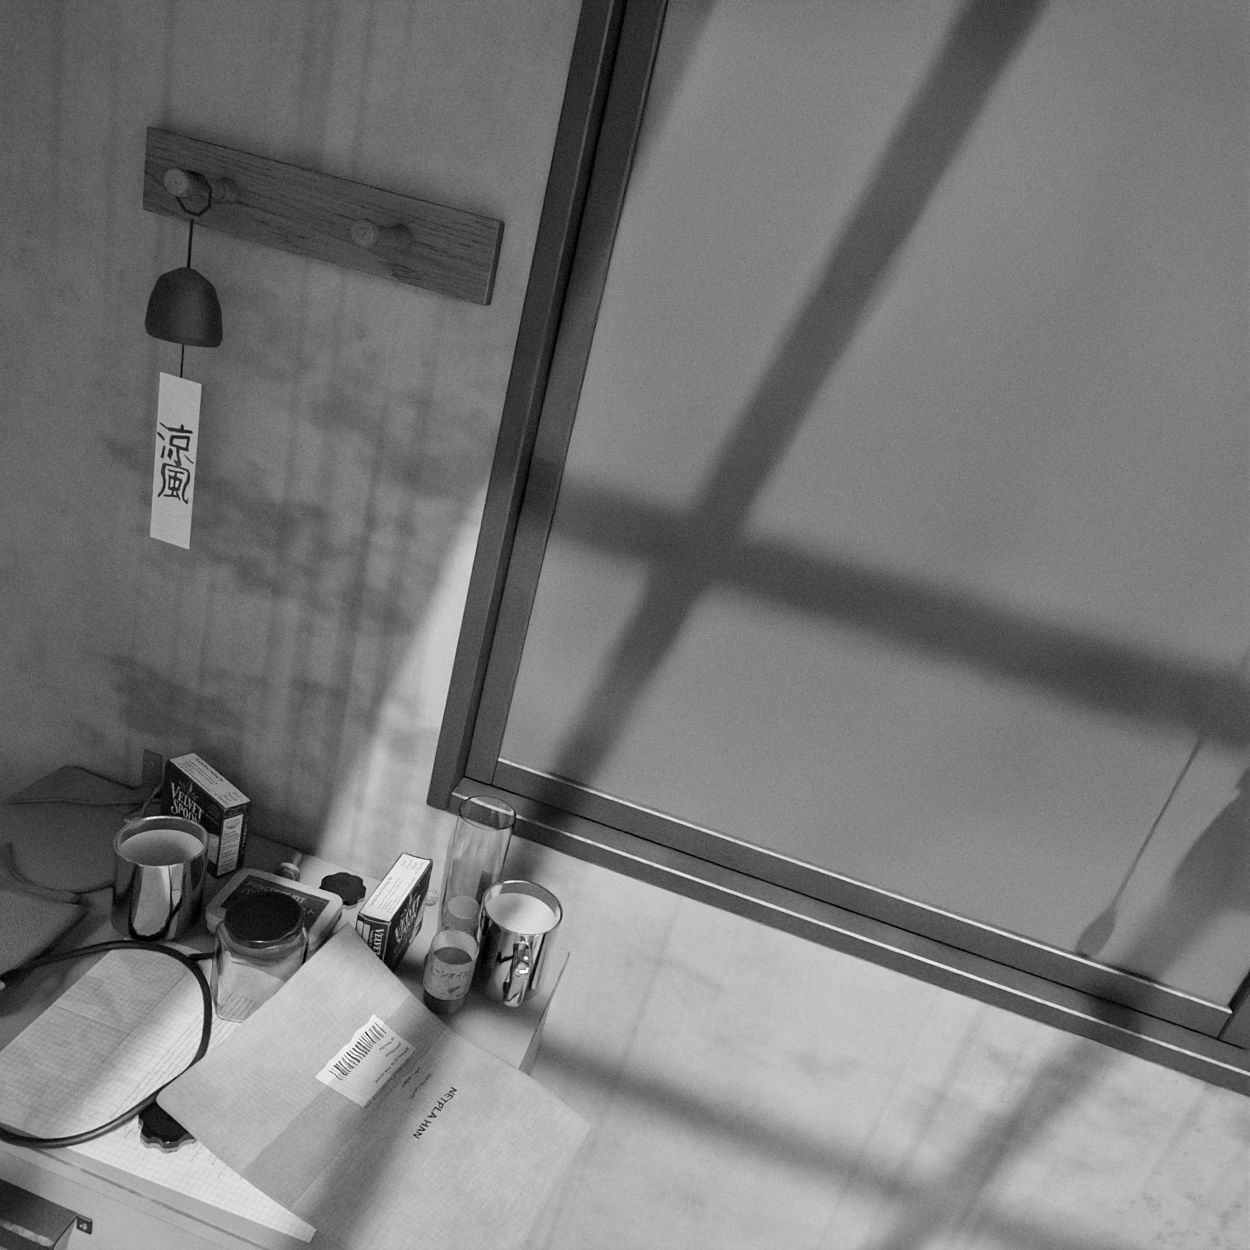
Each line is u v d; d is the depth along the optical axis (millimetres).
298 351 889
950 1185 1013
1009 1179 993
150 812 1060
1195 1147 931
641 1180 1112
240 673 1019
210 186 795
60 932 859
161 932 885
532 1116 817
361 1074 808
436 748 991
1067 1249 1004
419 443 890
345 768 1026
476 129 792
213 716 1045
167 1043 796
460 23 770
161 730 1068
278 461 930
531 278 815
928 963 932
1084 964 929
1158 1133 936
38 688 1090
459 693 959
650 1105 1074
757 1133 1051
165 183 777
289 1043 806
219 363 912
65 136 877
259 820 1076
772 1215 1083
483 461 881
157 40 830
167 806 1017
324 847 1066
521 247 813
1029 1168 983
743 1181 1077
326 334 878
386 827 1038
